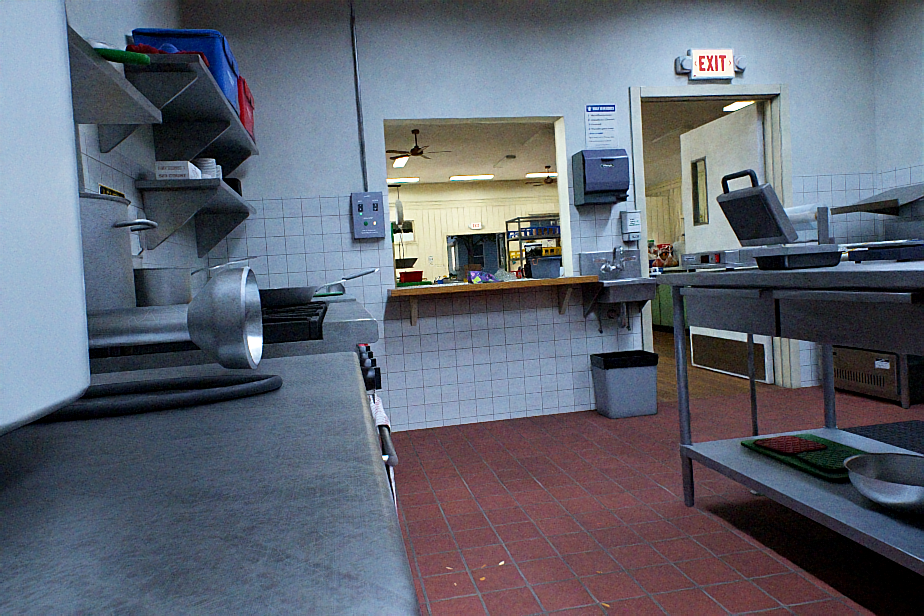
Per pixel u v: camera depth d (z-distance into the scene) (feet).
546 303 13.599
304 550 0.459
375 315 12.914
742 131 15.534
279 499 0.571
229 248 12.346
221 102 8.519
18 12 0.691
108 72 4.711
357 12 12.684
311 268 12.648
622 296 12.751
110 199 3.625
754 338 15.640
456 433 12.580
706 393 14.782
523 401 13.562
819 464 6.908
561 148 13.833
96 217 3.537
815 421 11.829
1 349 0.616
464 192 61.660
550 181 55.036
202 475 0.661
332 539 0.475
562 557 6.964
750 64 14.347
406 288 12.175
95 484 0.658
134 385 1.235
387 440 4.430
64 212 0.772
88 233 3.493
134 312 1.371
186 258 10.748
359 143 12.759
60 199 0.763
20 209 0.667
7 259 0.635
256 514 0.538
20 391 0.647
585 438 11.618
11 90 0.664
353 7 12.538
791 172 14.553
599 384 13.241
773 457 7.421
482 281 12.481
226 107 8.767
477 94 13.188
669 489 8.803
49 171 0.739
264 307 5.534
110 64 4.774
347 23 12.653
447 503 8.803
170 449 0.779
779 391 14.525
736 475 7.089
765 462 7.306
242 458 0.715
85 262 3.474
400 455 11.303
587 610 5.883
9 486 0.674
